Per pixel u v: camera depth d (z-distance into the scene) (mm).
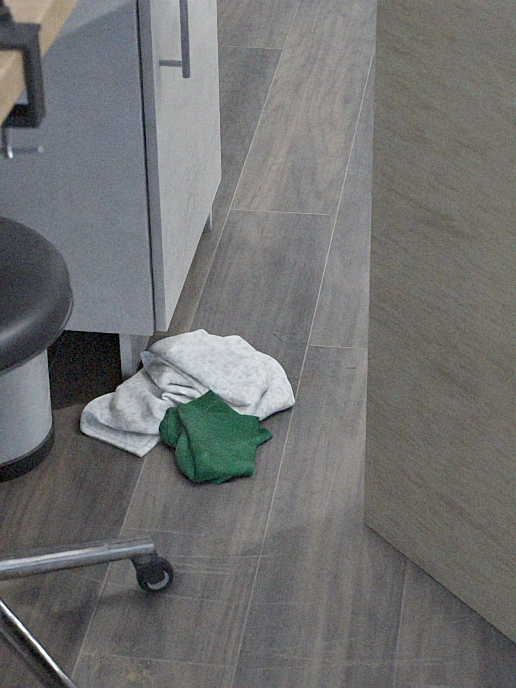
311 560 2326
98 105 2424
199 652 2178
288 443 2554
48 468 2510
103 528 2391
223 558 2333
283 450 2539
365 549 2344
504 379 2016
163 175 2515
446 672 2141
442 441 2165
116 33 2360
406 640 2191
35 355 1849
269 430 2582
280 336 2803
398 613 2234
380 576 2297
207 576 2301
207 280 2958
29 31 1556
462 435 2125
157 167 2476
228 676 2140
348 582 2287
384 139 2052
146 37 2368
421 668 2148
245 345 2710
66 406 2643
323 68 3709
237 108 3544
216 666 2156
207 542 2362
